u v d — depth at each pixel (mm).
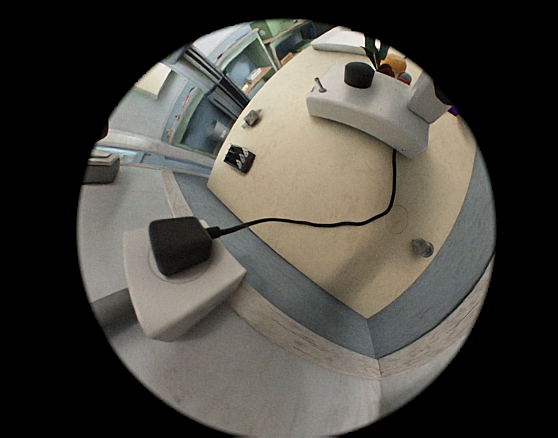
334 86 67
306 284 182
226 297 80
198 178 289
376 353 77
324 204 162
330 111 98
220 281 61
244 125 167
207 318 60
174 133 459
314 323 113
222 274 67
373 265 145
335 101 77
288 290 148
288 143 161
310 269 190
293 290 153
